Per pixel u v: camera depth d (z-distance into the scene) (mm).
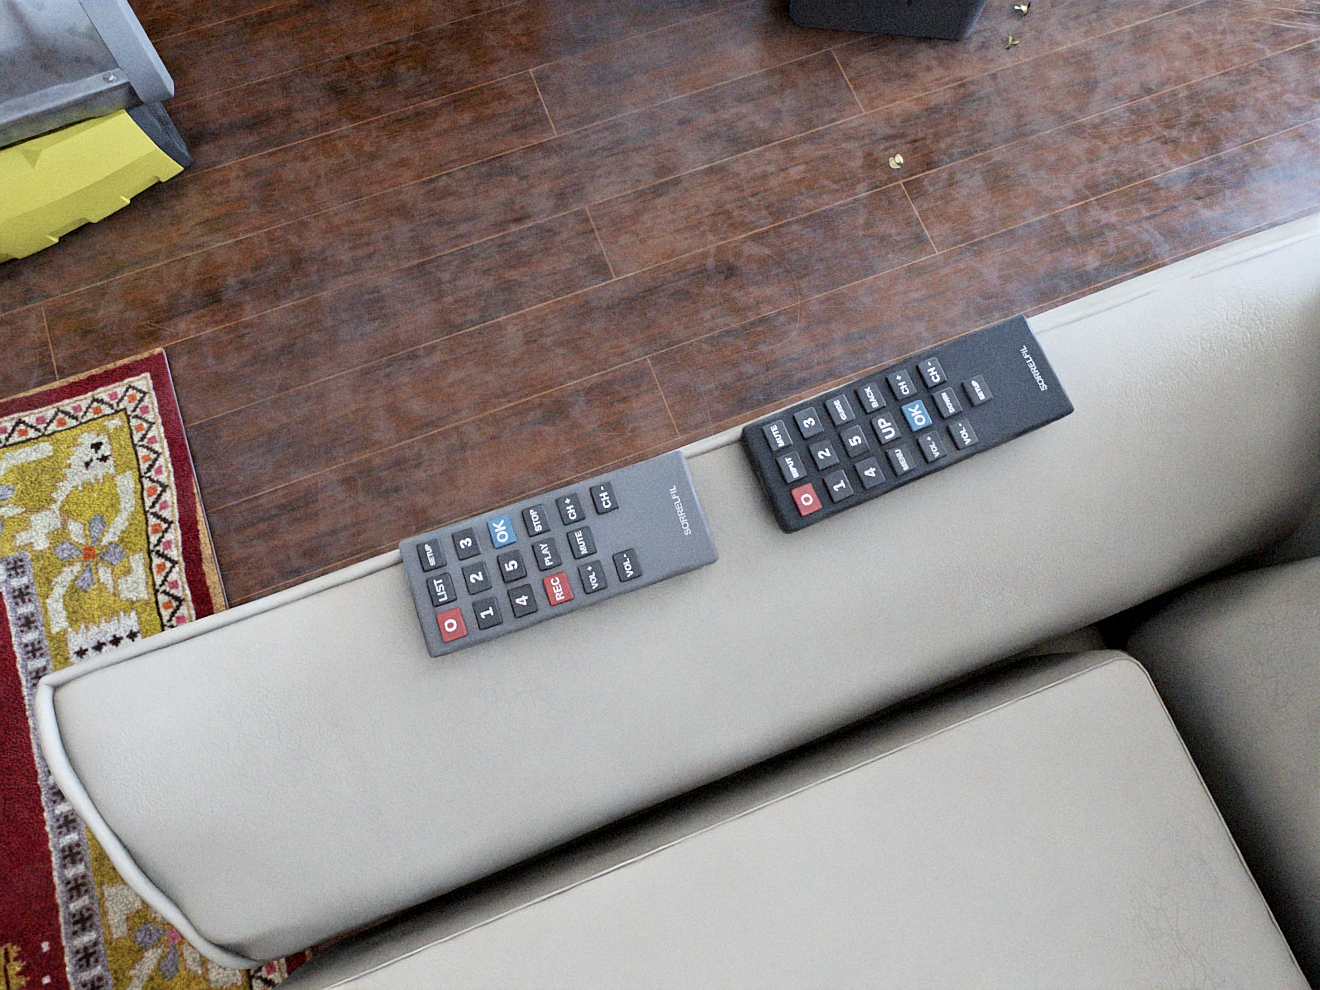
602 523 415
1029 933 475
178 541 1014
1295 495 528
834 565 458
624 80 1202
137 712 409
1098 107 1198
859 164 1170
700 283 1120
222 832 429
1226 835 494
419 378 1081
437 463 1051
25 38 880
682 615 447
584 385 1080
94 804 413
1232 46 1228
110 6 897
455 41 1217
